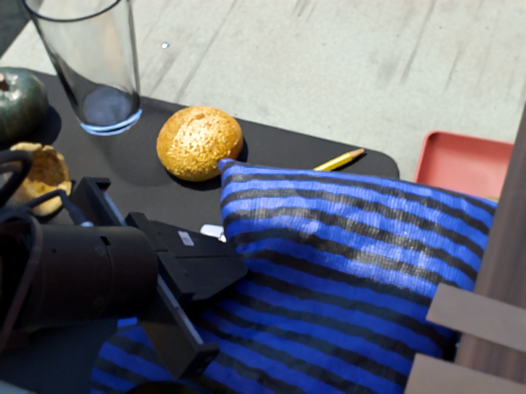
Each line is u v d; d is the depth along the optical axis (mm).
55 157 795
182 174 790
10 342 500
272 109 856
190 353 544
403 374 615
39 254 502
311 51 902
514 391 342
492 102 843
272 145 822
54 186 796
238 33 926
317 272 656
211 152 783
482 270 377
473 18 916
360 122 838
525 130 423
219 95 872
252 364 609
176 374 551
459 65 876
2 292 515
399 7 934
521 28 902
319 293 650
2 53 2069
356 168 799
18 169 421
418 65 880
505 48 886
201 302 622
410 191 686
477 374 348
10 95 819
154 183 804
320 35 916
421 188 691
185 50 915
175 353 552
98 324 717
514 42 891
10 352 706
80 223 594
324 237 658
